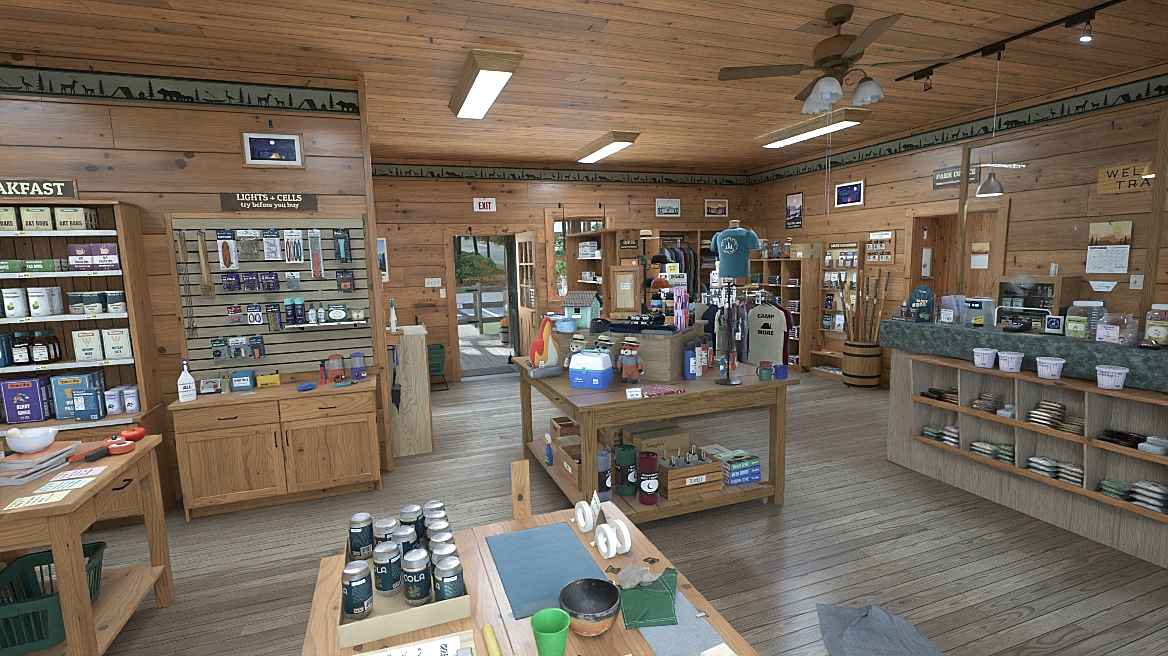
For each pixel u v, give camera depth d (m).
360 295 4.207
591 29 3.319
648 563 1.546
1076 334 3.097
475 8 3.004
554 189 7.822
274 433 3.691
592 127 5.799
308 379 4.166
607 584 1.323
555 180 7.811
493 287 12.631
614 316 4.367
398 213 7.139
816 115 5.543
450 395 6.860
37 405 3.397
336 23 3.144
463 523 3.491
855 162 6.906
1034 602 2.567
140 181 3.672
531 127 5.728
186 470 3.566
